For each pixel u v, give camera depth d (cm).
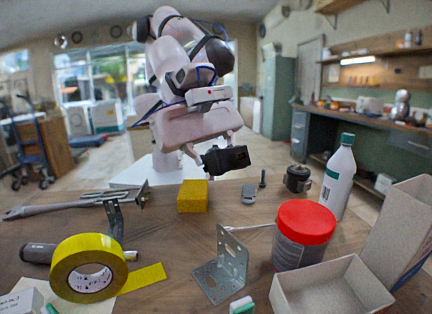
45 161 203.6
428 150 93.7
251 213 37.2
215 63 40.7
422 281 17.4
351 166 28.8
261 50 456.1
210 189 47.0
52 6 265.6
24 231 28.0
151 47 36.9
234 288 21.4
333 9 199.6
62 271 15.0
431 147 91.4
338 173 29.7
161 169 88.9
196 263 25.6
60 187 201.1
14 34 321.5
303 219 20.7
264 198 42.4
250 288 21.5
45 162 204.1
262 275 23.3
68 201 39.8
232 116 40.0
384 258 16.8
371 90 186.4
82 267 23.0
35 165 206.1
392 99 160.7
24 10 241.0
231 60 41.8
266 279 22.7
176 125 32.5
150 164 100.1
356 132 218.8
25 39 373.5
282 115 376.6
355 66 201.3
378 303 14.9
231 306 16.4
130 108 545.7
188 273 23.9
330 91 258.9
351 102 221.1
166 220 35.2
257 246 28.6
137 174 87.6
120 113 497.5
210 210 38.5
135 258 24.7
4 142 224.0
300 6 288.2
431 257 88.9
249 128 530.8
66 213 35.2
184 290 21.3
